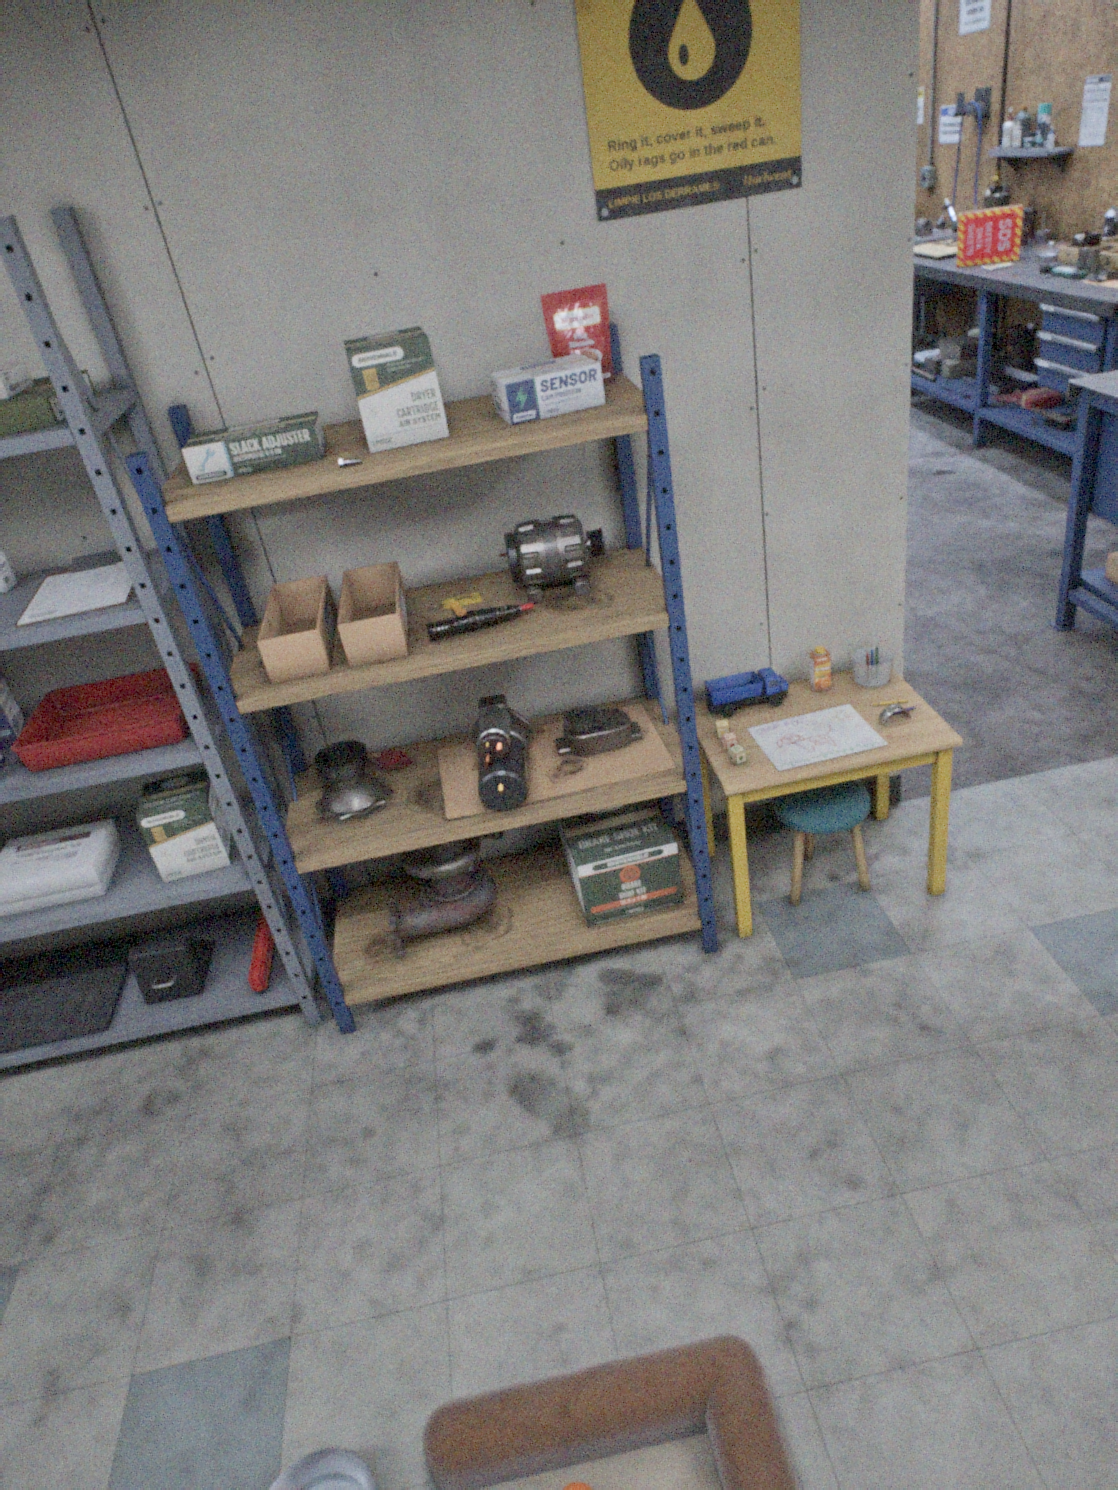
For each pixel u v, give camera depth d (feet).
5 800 7.243
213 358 7.226
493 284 7.253
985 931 8.465
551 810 7.771
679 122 6.912
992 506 16.272
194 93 6.457
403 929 8.540
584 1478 5.342
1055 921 8.441
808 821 8.558
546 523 7.535
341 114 6.623
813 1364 5.823
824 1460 5.415
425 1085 7.980
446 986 8.885
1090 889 8.694
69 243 6.644
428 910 8.598
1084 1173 6.547
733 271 7.444
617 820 8.801
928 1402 5.573
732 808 8.119
